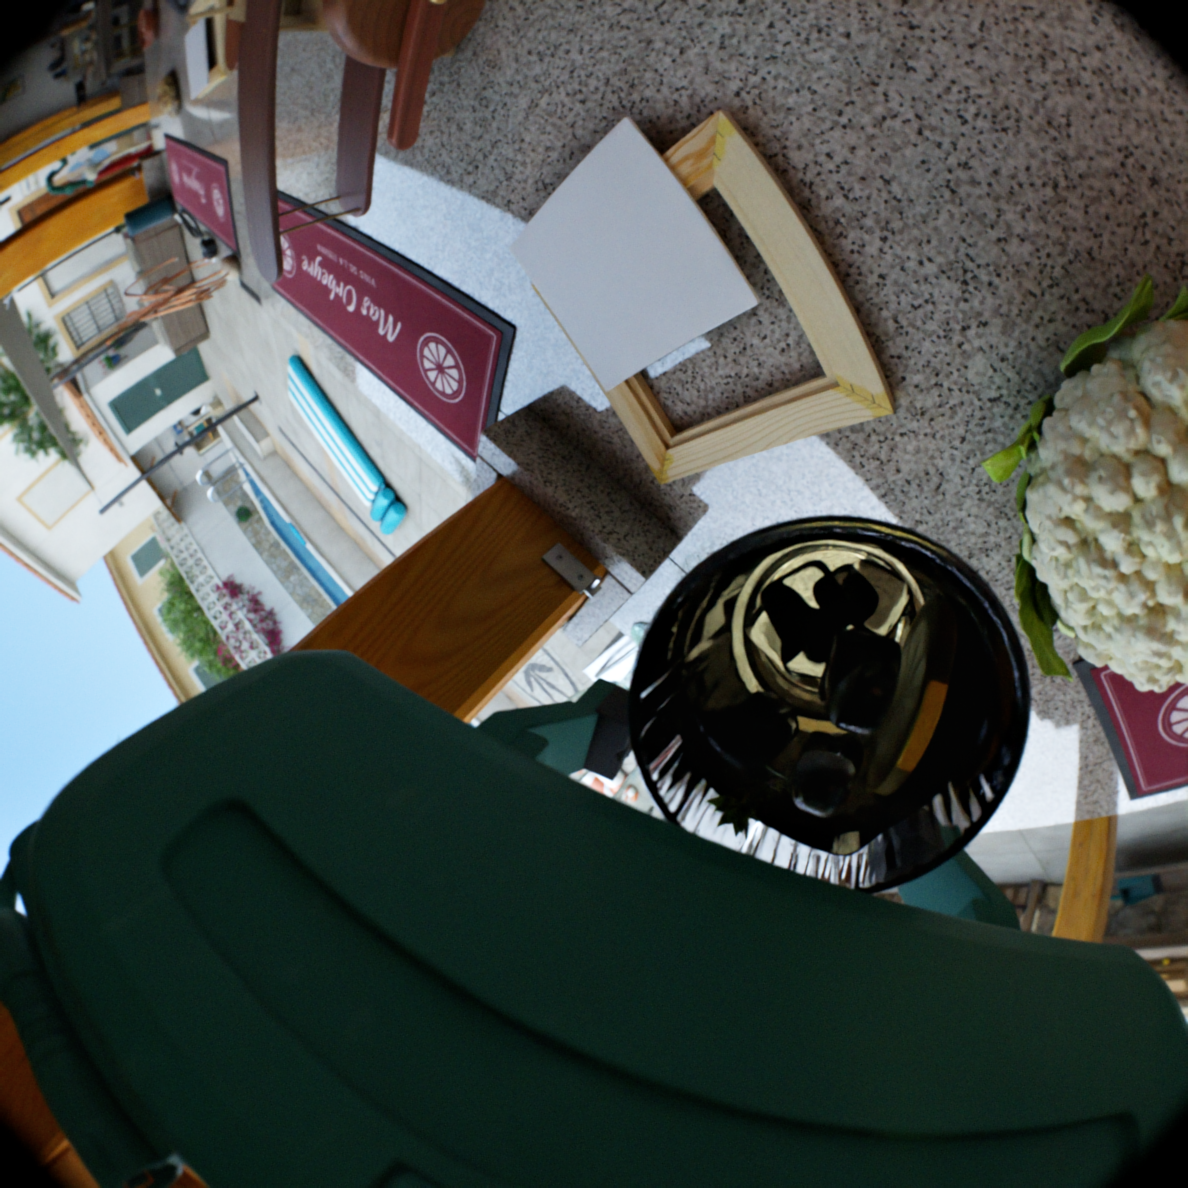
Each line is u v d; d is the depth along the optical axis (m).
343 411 3.021
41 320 2.855
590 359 0.322
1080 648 0.141
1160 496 0.073
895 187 0.136
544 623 0.383
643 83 0.159
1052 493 0.121
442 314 0.399
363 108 0.173
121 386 4.568
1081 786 0.245
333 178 0.334
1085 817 0.252
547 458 0.408
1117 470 0.088
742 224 0.195
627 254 0.242
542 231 0.261
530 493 0.414
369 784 0.055
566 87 0.179
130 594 10.293
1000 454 0.138
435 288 0.379
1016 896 1.521
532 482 0.401
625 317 0.278
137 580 10.518
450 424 0.526
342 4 0.068
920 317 0.176
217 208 0.507
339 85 0.230
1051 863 1.310
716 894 0.051
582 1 0.122
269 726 0.058
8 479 3.689
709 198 0.200
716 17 0.107
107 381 4.248
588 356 0.321
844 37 0.087
